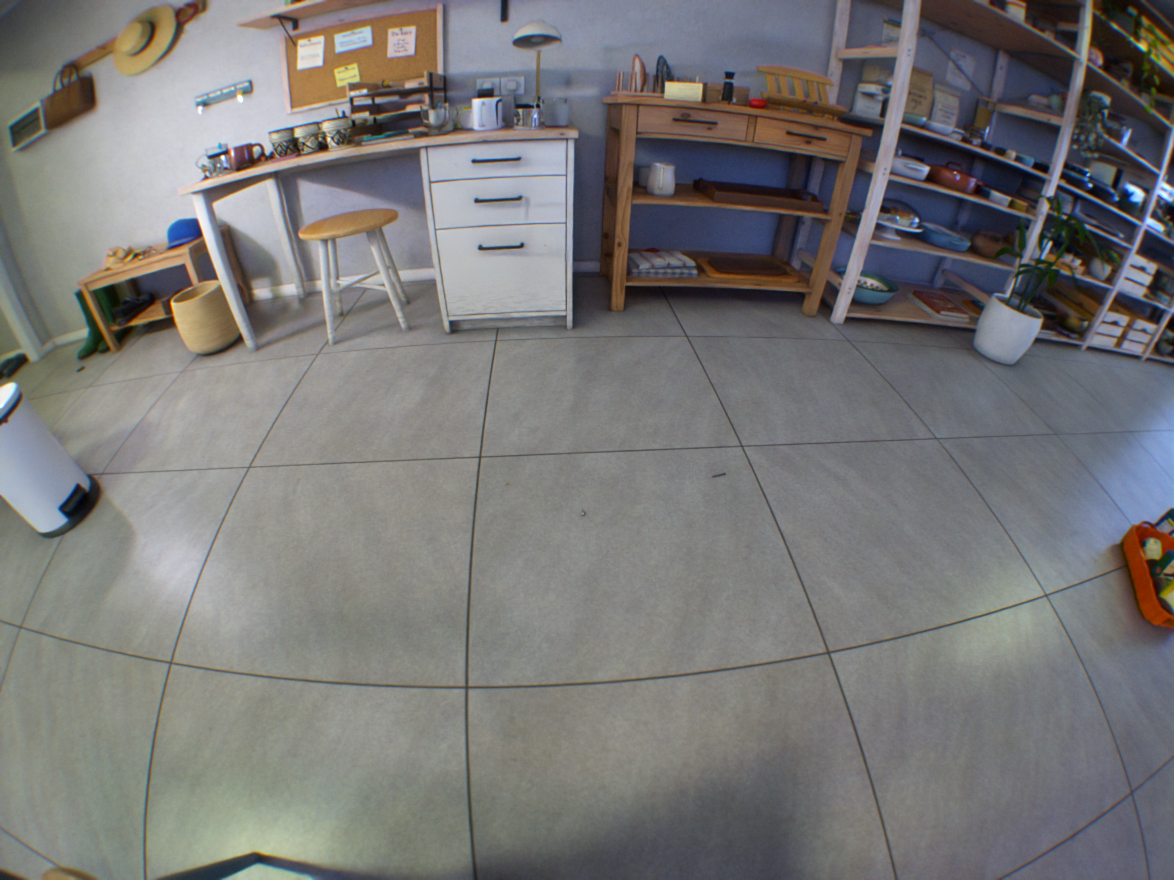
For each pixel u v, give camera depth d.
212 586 0.807
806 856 0.499
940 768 0.589
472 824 0.541
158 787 0.458
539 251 1.396
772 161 1.701
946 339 1.800
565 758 0.639
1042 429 1.348
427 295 1.846
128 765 0.468
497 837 0.527
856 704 0.704
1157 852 0.280
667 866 0.500
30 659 0.545
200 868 0.285
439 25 1.117
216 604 0.777
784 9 1.142
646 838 0.538
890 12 1.090
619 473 1.118
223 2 0.765
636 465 1.139
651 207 1.849
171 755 0.516
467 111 1.190
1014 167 1.380
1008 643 0.769
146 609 0.733
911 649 0.781
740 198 1.470
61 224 1.241
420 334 1.590
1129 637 0.728
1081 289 2.118
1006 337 1.581
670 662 0.776
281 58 1.066
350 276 1.906
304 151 1.106
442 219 1.271
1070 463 1.216
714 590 0.890
